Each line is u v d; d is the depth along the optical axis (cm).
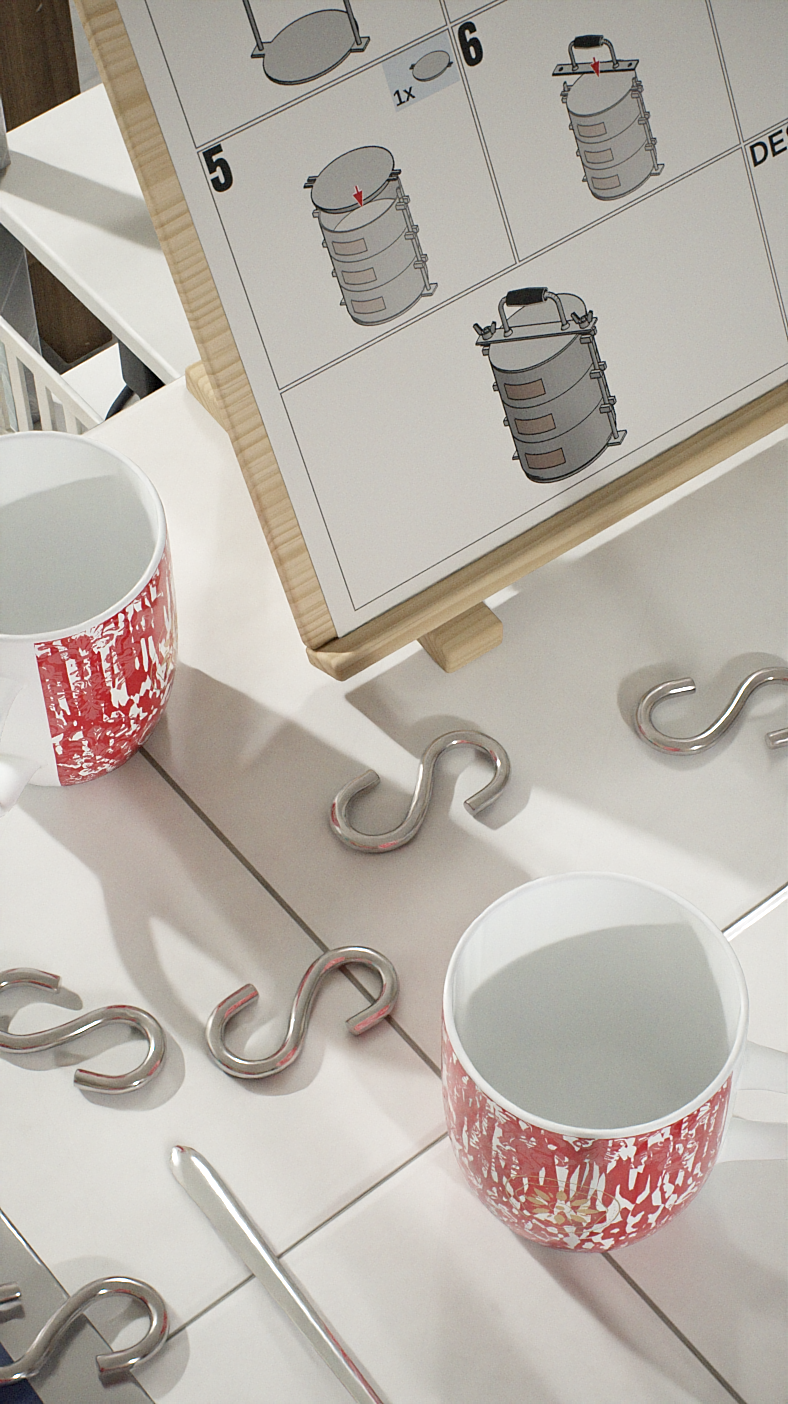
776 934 90.3
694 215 97.2
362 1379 80.3
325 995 89.1
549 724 95.1
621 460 98.8
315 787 93.7
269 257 89.2
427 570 96.0
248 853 92.2
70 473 91.9
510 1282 83.4
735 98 96.6
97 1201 85.0
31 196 143.5
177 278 88.1
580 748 94.6
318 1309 82.9
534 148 93.1
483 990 83.1
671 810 93.1
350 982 89.4
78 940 90.3
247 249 88.7
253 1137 86.2
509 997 84.7
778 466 101.7
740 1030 77.7
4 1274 83.6
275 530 92.5
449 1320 82.7
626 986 85.0
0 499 92.6
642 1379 81.6
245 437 90.8
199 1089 87.2
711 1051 83.4
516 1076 86.6
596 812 93.1
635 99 94.5
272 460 91.6
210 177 87.3
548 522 97.7
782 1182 85.2
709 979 81.4
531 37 91.7
